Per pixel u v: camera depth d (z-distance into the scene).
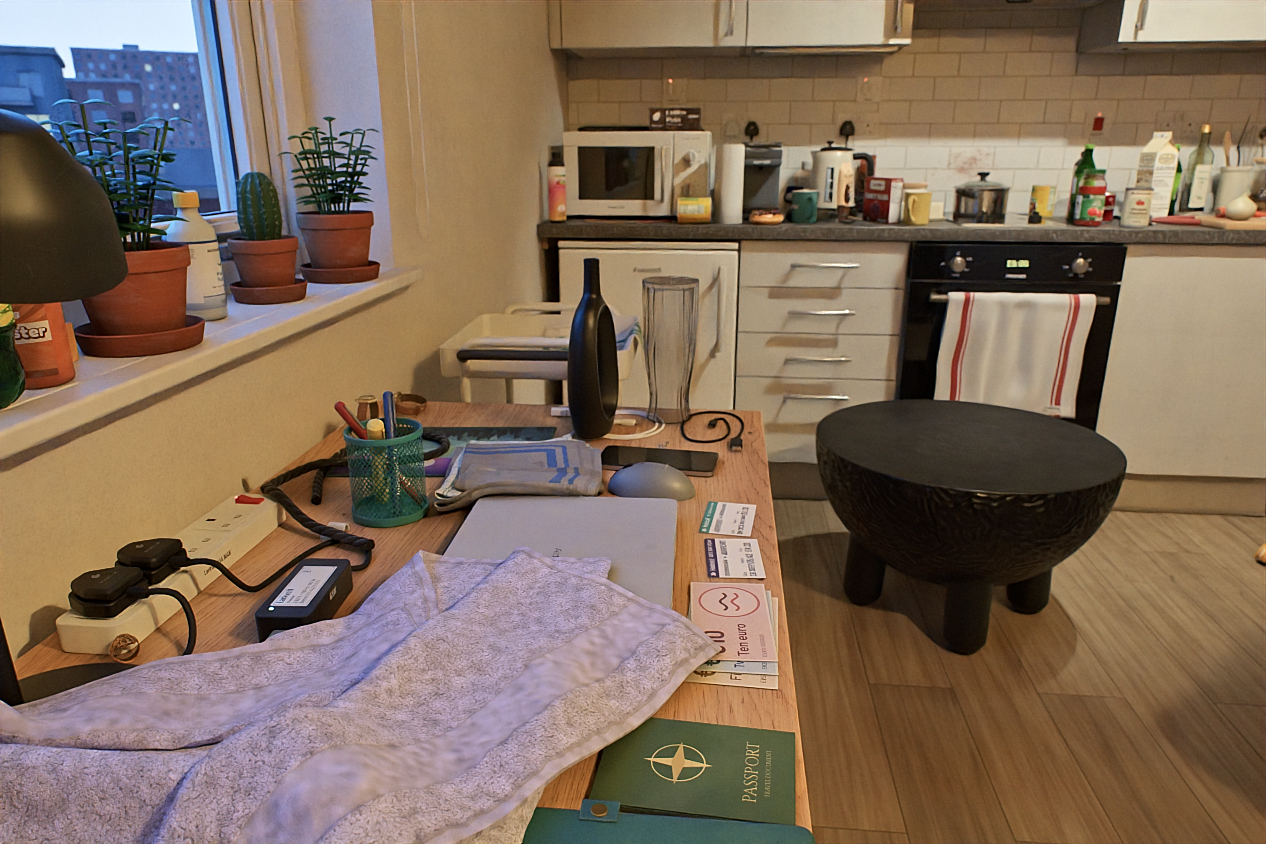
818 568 2.444
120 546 0.848
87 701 0.568
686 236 2.616
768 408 2.778
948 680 1.930
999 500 1.782
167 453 0.916
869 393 2.730
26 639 0.736
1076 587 2.338
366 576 0.818
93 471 0.809
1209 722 1.789
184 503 0.948
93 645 0.689
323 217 1.313
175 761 0.468
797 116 3.048
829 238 2.576
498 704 0.570
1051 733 1.756
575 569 0.767
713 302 2.674
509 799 0.479
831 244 2.600
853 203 2.891
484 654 0.617
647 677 0.630
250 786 0.447
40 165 0.427
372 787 0.444
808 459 2.818
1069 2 2.748
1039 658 2.013
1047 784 1.615
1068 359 2.527
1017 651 2.041
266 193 1.154
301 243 1.471
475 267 2.023
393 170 1.510
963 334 2.536
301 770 0.447
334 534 0.875
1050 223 2.602
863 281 2.625
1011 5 2.805
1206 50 2.824
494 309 2.201
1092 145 2.599
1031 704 1.847
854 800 1.576
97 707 0.561
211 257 1.041
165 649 0.699
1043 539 1.829
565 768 0.514
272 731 0.468
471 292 1.997
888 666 1.983
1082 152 2.686
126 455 0.853
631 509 0.915
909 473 1.876
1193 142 2.949
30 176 0.422
